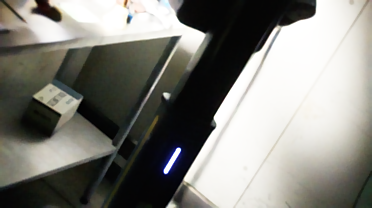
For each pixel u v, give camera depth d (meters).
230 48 2.245
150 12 2.964
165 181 2.398
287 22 2.498
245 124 3.404
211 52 2.243
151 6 2.960
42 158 2.994
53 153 3.063
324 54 3.218
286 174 3.352
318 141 3.275
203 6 2.280
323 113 3.251
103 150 3.277
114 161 3.707
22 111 3.212
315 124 3.271
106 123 3.654
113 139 3.355
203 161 3.510
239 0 2.188
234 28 2.216
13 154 2.917
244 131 3.410
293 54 3.274
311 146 3.290
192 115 2.325
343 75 3.196
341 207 3.267
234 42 2.238
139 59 3.583
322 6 3.197
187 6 2.276
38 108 3.119
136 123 3.631
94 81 3.699
